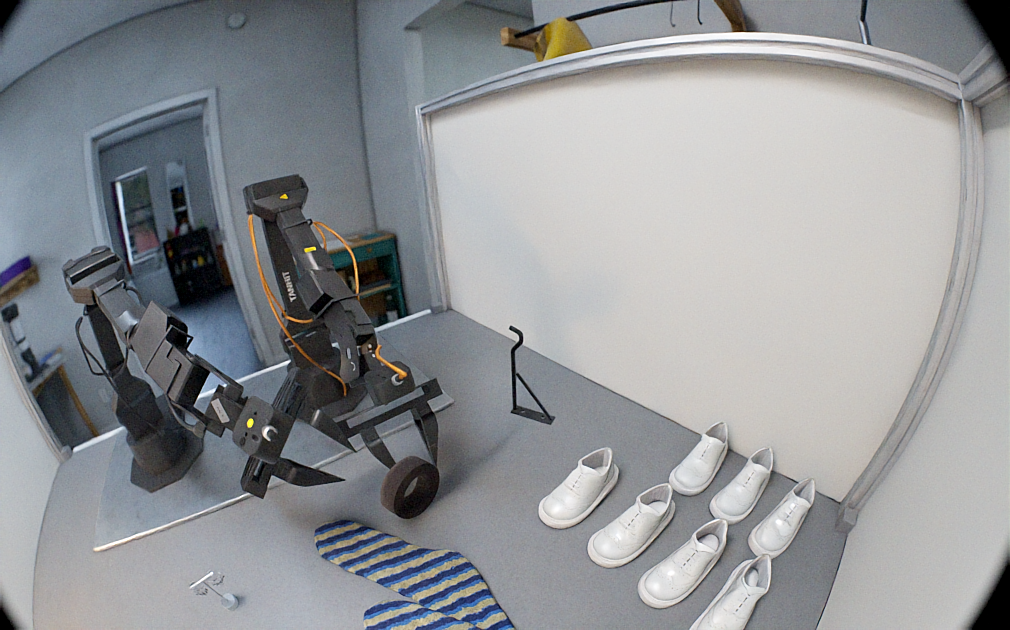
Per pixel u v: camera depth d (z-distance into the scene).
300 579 0.327
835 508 0.303
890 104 0.150
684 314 0.492
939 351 0.160
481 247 0.858
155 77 1.148
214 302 4.016
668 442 0.519
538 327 0.786
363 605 0.307
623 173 0.495
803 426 0.361
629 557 0.339
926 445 0.150
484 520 0.428
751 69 0.279
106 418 1.439
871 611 0.092
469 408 0.653
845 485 0.301
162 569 0.271
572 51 0.757
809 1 0.346
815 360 0.334
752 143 0.324
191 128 3.594
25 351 0.614
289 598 0.298
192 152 3.756
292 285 0.599
